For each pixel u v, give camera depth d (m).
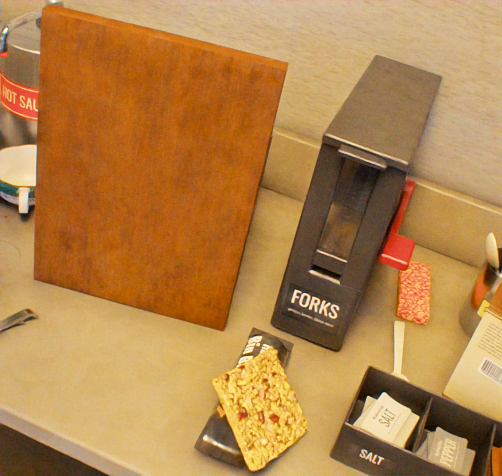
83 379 0.764
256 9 1.013
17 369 0.756
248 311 0.902
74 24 0.675
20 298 0.841
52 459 0.770
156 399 0.763
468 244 1.061
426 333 0.933
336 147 0.729
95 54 0.689
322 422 0.782
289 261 0.822
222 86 0.686
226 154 0.727
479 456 0.753
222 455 0.694
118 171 0.760
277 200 1.115
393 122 0.767
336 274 0.823
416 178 1.050
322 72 1.028
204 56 0.672
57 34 0.684
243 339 0.861
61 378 0.759
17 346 0.782
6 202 0.980
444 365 0.891
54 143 0.754
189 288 0.834
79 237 0.820
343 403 0.810
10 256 0.895
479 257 1.065
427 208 1.054
